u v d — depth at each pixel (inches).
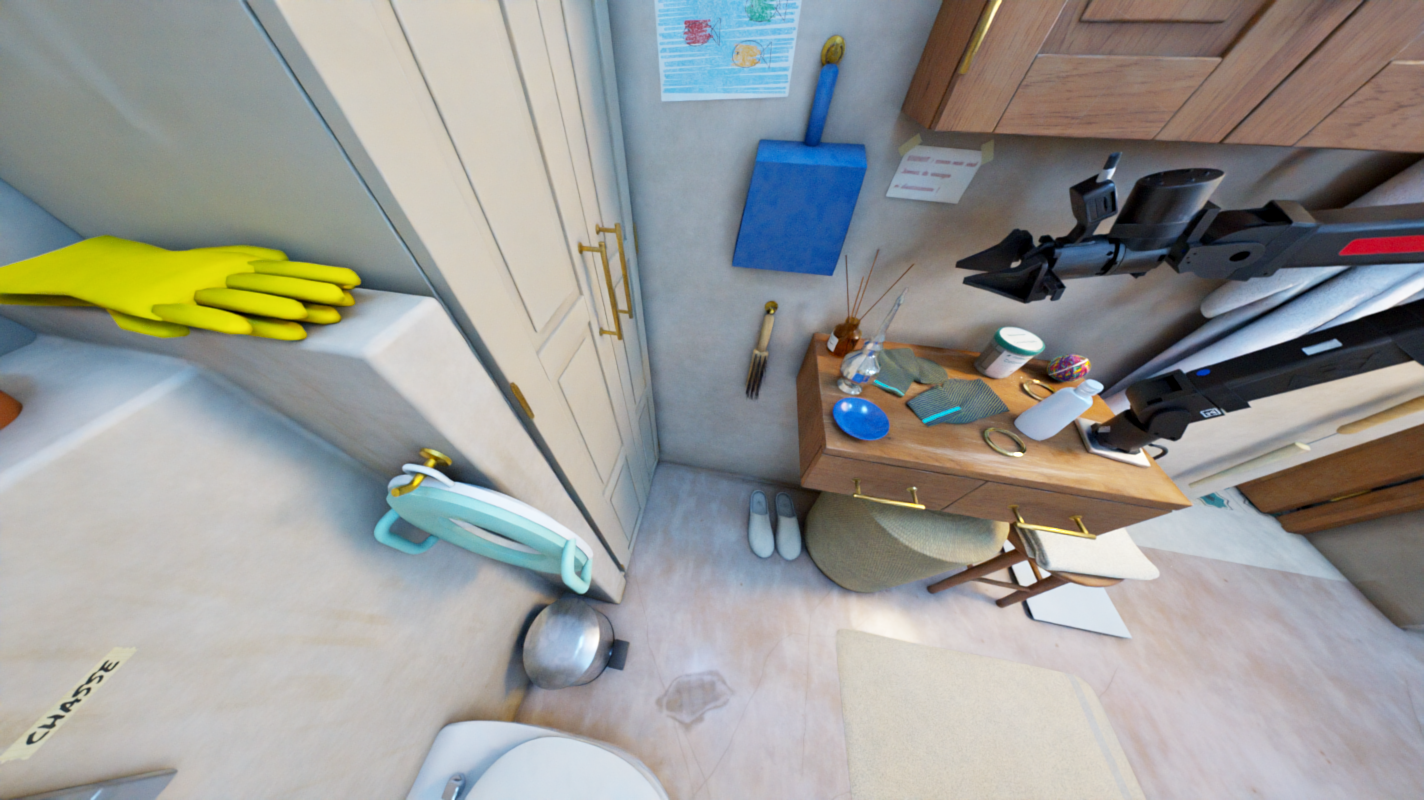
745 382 39.95
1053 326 27.66
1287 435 31.27
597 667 36.89
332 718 17.72
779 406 42.12
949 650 42.04
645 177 24.99
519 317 15.31
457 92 10.44
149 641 11.31
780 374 37.83
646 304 33.95
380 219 9.63
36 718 9.52
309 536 15.44
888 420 24.16
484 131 11.66
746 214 23.89
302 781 16.72
